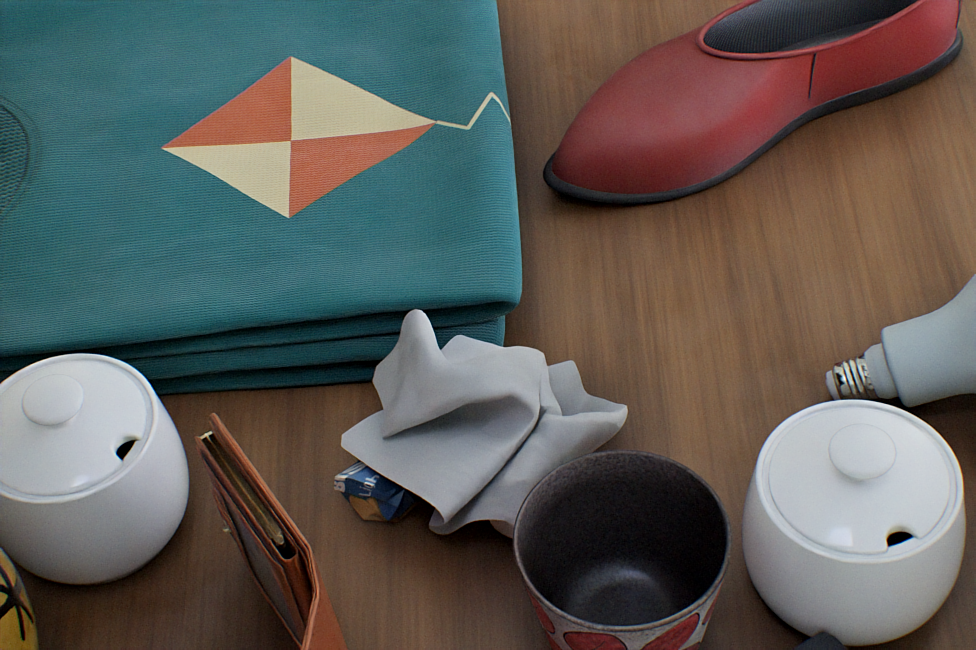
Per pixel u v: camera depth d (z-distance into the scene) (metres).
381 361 0.931
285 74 1.034
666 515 0.817
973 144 1.010
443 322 0.920
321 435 0.913
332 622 0.741
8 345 0.912
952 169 0.999
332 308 0.912
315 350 0.922
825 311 0.941
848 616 0.779
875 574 0.761
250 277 0.932
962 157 1.004
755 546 0.795
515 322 0.951
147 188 0.982
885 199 0.988
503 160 0.970
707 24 1.002
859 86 1.025
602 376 0.924
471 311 0.920
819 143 1.019
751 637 0.821
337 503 0.886
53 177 0.991
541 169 1.022
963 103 1.031
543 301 0.959
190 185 0.981
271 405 0.928
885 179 0.998
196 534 0.880
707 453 0.888
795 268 0.961
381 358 0.920
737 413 0.903
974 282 0.864
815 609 0.783
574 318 0.950
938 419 0.891
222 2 1.073
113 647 0.843
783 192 0.997
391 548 0.867
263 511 0.757
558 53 1.084
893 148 1.013
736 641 0.821
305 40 1.052
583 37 1.092
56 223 0.971
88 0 1.083
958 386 0.868
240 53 1.048
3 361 0.923
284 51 1.046
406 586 0.852
